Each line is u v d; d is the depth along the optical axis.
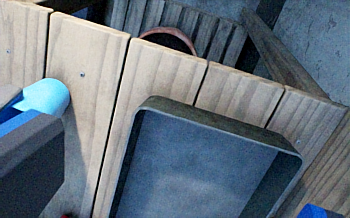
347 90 0.416
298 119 0.380
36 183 0.058
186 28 1.015
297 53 0.631
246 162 0.419
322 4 0.577
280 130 0.391
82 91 0.398
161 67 0.367
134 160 0.441
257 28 0.802
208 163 0.428
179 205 0.477
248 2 1.106
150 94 0.388
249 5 1.111
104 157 0.469
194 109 0.376
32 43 0.371
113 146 0.438
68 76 0.389
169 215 0.492
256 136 0.354
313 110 0.371
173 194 0.467
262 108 0.378
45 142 0.057
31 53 0.378
